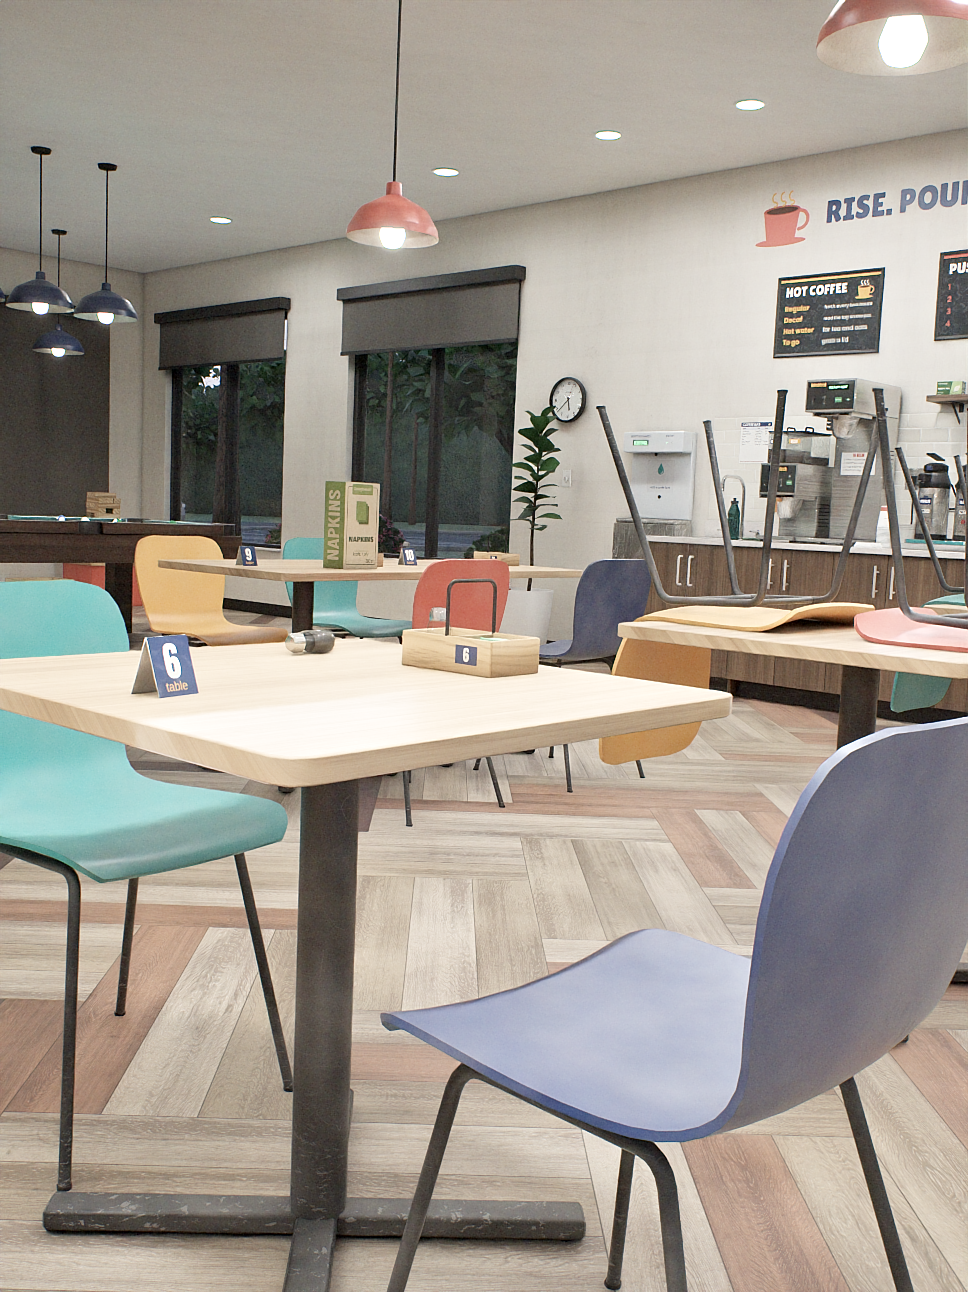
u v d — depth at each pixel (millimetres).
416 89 6439
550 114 6753
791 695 6927
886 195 7004
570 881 3427
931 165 6823
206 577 5197
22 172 8453
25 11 5610
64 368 11577
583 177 7991
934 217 6826
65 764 2224
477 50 5856
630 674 2961
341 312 10170
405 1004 2533
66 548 7586
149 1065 2215
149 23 5691
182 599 5115
